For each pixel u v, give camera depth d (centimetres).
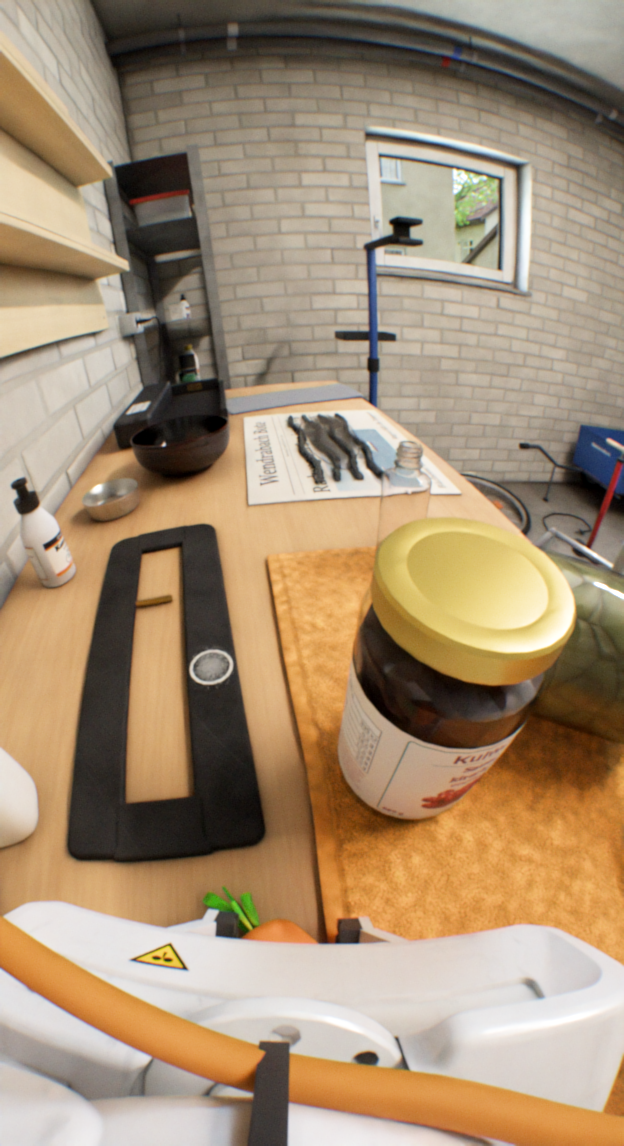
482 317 157.8
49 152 32.8
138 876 18.8
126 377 99.7
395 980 7.8
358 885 17.0
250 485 50.6
